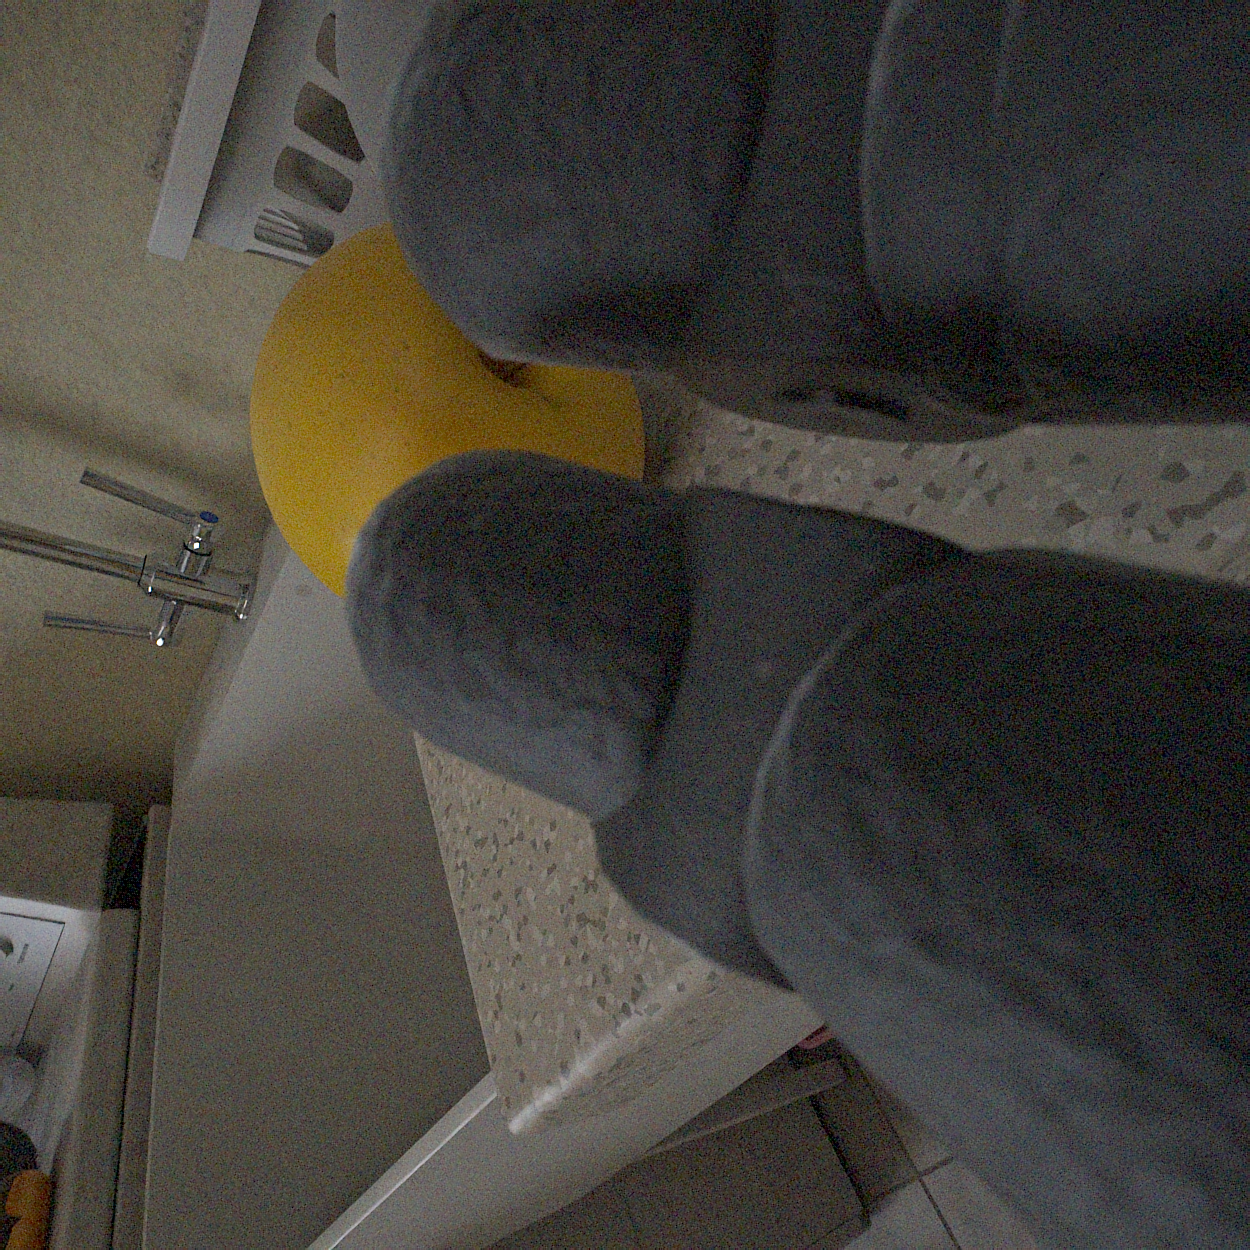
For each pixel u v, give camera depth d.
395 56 0.145
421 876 0.832
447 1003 0.734
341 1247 0.291
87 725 0.732
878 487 0.107
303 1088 0.604
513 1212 0.481
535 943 0.148
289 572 0.572
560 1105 0.138
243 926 0.674
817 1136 0.989
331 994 0.674
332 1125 0.596
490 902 0.164
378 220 0.319
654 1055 0.138
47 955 0.666
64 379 0.519
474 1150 0.269
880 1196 0.955
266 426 0.107
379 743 0.744
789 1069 1.053
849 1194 0.948
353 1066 0.639
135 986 0.620
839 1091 1.026
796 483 0.119
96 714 0.727
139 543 0.623
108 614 0.657
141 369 0.533
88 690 0.704
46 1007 0.718
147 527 0.616
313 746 0.713
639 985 0.124
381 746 0.748
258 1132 0.563
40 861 0.643
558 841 0.149
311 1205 0.549
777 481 0.122
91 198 0.457
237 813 0.738
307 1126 0.585
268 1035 0.618
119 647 0.685
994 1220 0.851
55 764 0.750
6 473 0.546
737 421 0.133
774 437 0.125
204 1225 0.506
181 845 0.697
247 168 0.279
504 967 0.155
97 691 0.709
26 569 0.601
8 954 0.649
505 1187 0.377
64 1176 0.516
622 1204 0.743
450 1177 0.287
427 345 0.100
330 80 0.275
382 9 0.142
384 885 0.794
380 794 0.801
